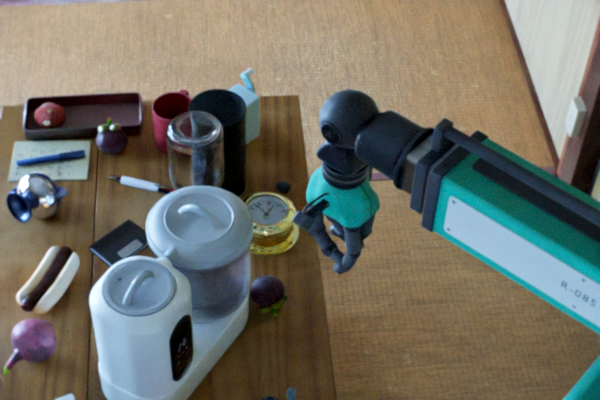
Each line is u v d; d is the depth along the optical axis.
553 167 3.193
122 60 3.467
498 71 3.471
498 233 1.250
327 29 3.589
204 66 3.455
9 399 1.820
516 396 2.675
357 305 2.849
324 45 3.535
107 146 2.165
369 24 3.611
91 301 1.667
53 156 2.174
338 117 1.360
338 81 3.421
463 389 2.686
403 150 1.320
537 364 2.739
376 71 3.457
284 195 2.140
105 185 2.148
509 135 3.281
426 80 3.435
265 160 2.202
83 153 2.181
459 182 1.261
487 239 1.269
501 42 3.567
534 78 3.410
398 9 3.667
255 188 2.151
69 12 3.622
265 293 1.912
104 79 3.405
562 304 1.247
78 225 2.078
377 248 2.977
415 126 1.338
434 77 3.445
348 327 2.802
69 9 3.633
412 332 2.797
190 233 1.741
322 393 1.844
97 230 2.071
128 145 2.222
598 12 2.827
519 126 3.307
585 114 2.916
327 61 3.483
